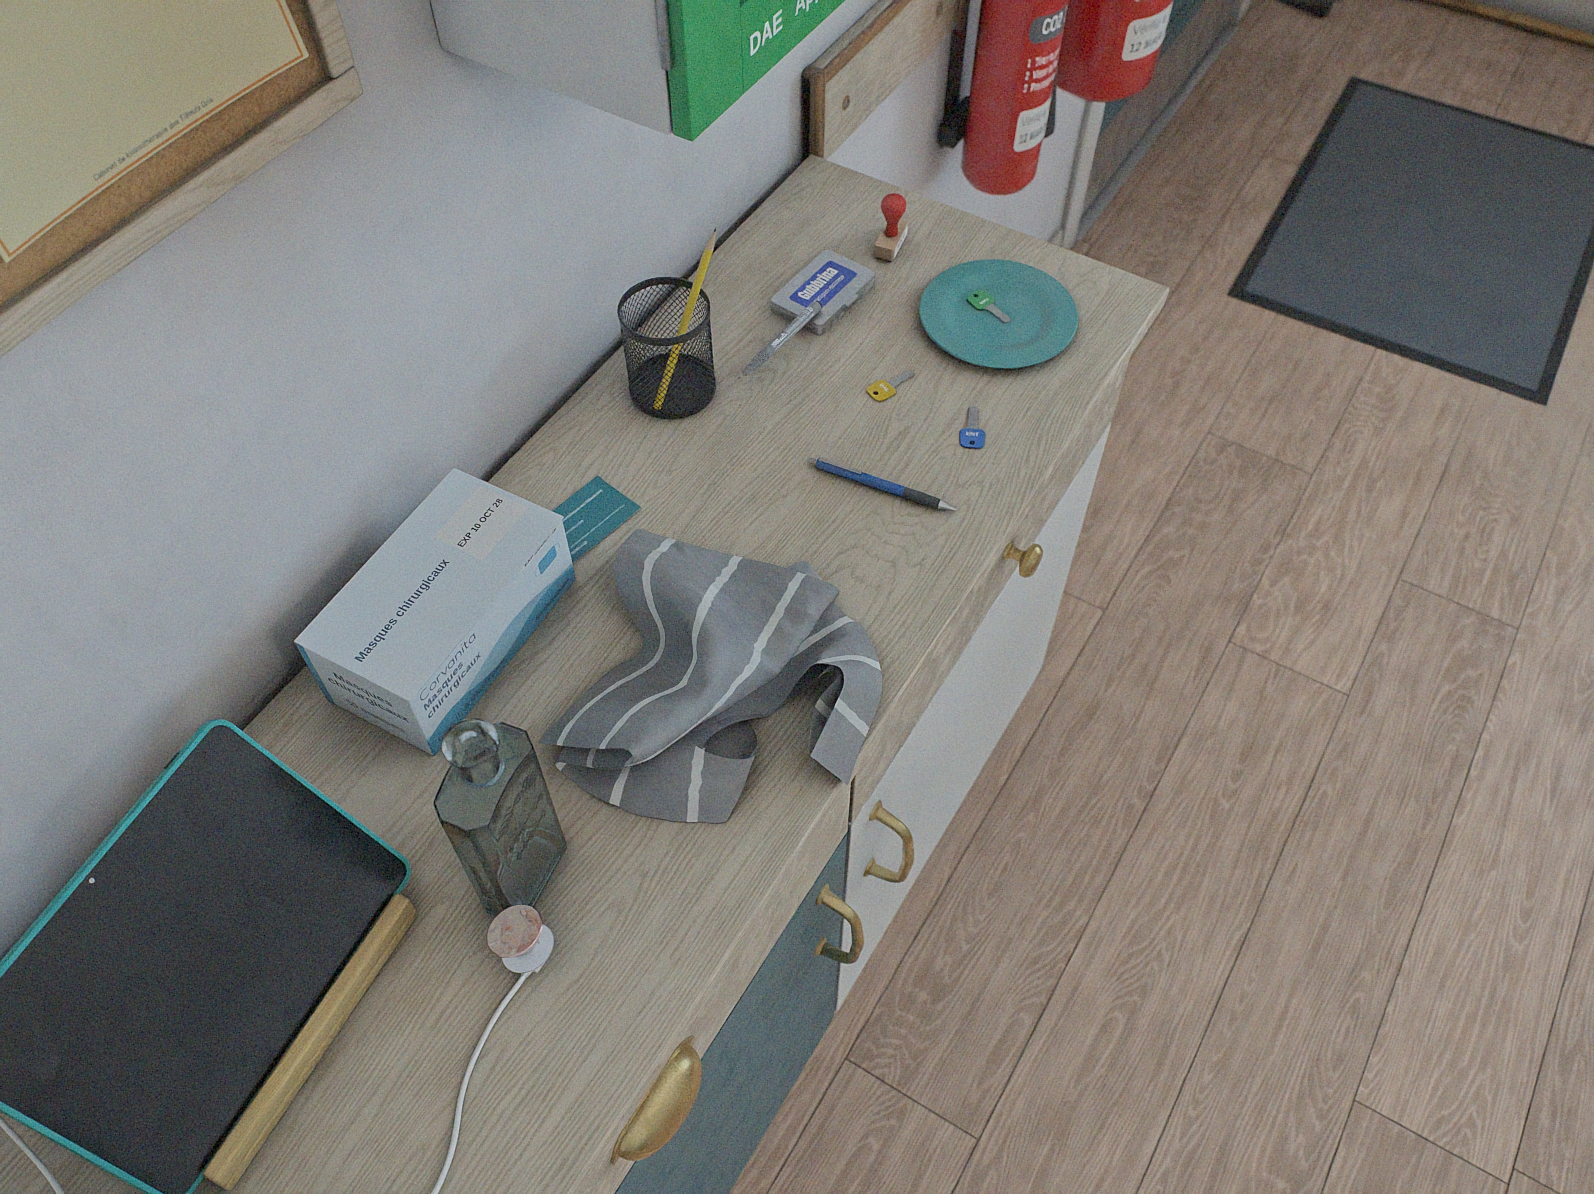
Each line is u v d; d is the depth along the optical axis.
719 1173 1.328
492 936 0.861
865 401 1.185
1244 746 1.932
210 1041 0.795
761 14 0.821
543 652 1.026
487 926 0.894
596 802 0.949
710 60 0.792
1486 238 2.599
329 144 0.831
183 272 0.776
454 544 0.985
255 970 0.819
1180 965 1.738
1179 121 2.838
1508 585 2.105
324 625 0.942
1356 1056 1.668
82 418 0.758
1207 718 1.960
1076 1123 1.621
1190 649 2.033
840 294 1.249
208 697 0.959
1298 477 2.240
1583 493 2.218
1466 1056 1.668
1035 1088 1.645
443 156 0.927
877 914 1.500
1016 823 1.860
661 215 1.218
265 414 0.885
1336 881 1.807
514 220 1.029
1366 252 2.575
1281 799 1.881
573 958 0.881
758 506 1.113
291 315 0.866
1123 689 1.990
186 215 0.738
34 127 0.643
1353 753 1.925
